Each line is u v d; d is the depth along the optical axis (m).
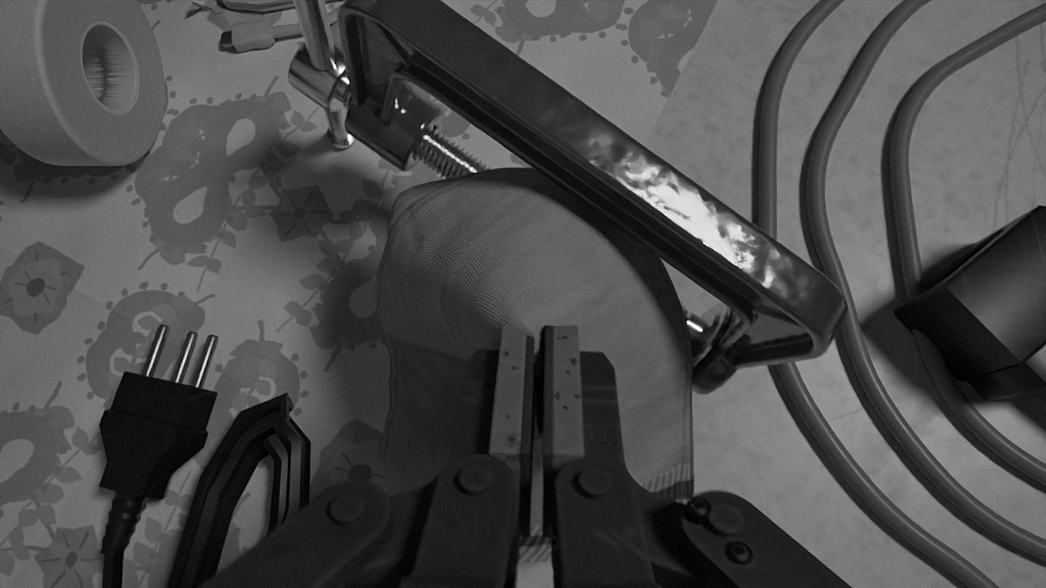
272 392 0.247
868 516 0.225
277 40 0.288
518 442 0.112
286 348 0.252
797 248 0.251
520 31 0.282
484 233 0.159
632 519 0.099
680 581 0.098
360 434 0.241
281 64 0.284
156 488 0.227
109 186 0.274
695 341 0.221
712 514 0.097
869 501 0.222
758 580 0.090
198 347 0.252
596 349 0.158
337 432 0.242
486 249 0.155
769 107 0.260
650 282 0.178
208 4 0.291
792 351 0.178
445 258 0.162
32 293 0.261
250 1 0.286
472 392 0.128
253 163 0.271
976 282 0.210
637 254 0.177
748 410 0.237
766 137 0.257
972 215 0.251
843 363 0.239
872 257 0.249
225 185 0.269
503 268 0.148
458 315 0.155
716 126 0.266
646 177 0.157
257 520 0.236
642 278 0.175
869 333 0.241
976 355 0.218
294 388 0.247
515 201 0.166
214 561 0.227
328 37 0.197
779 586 0.090
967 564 0.214
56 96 0.221
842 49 0.272
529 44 0.280
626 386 0.173
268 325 0.254
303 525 0.098
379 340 0.250
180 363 0.243
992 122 0.260
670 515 0.105
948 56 0.264
